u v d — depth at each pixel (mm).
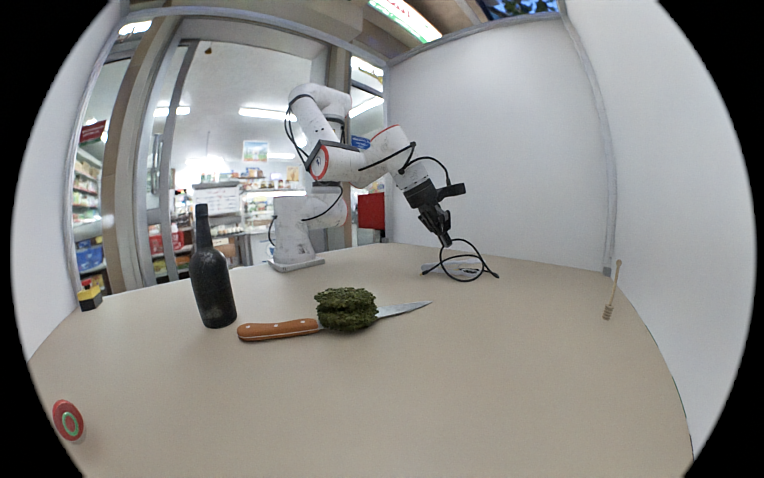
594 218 475
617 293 309
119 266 444
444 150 840
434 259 731
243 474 73
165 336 209
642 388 77
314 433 128
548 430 101
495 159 697
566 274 490
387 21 1160
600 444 60
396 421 145
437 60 732
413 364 222
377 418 149
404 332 291
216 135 3279
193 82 1398
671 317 94
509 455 93
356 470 98
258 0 428
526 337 244
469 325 297
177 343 203
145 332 198
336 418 147
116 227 386
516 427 117
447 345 253
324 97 579
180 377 146
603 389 112
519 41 450
